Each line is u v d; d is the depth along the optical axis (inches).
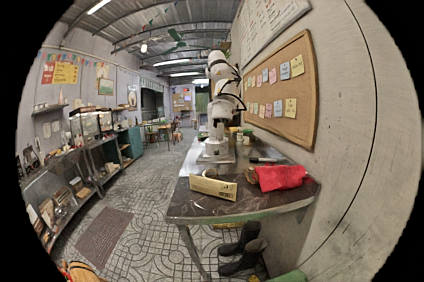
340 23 3.84
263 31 20.28
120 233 30.95
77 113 34.89
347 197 7.54
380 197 3.29
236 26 40.69
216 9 51.97
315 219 11.85
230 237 36.61
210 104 23.79
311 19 7.42
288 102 18.07
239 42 39.26
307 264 9.84
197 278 21.19
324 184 11.46
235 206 12.95
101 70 59.20
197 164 23.75
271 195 14.18
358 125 6.64
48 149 19.93
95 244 20.40
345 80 7.08
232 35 50.52
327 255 7.19
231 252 29.18
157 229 38.02
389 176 2.73
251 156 26.73
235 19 39.72
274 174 14.70
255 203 13.15
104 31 38.09
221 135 25.39
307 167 15.07
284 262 15.92
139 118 136.90
